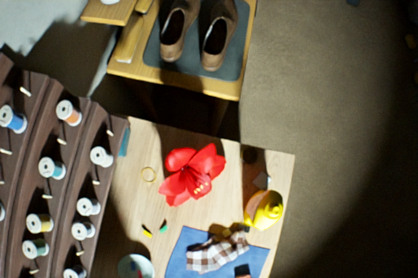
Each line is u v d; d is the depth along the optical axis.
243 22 0.823
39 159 0.395
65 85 0.592
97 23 0.671
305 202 1.370
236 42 0.799
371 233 1.286
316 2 1.812
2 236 0.308
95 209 0.471
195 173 0.659
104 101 0.858
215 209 0.666
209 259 0.619
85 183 0.488
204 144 0.719
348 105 1.549
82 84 0.679
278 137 1.488
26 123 0.367
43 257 0.376
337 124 1.510
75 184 0.443
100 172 0.513
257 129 1.503
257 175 0.692
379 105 1.550
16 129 0.353
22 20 0.377
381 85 1.599
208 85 0.760
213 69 0.751
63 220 0.414
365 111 1.537
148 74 0.771
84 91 0.700
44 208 0.406
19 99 0.380
